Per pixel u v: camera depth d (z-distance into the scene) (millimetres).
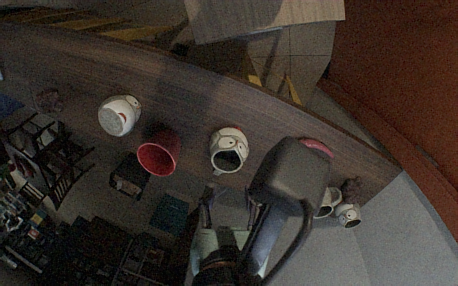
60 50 346
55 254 2514
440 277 197
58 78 399
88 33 342
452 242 208
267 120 416
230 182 561
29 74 392
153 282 3120
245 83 376
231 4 378
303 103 1388
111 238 3280
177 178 2147
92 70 380
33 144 1557
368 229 507
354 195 457
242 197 1566
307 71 1226
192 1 381
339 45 972
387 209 461
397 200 434
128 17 1105
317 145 407
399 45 470
